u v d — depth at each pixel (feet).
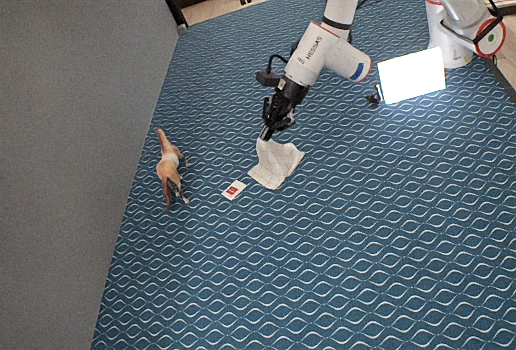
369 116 3.914
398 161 3.422
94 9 4.318
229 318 2.940
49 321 2.774
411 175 3.278
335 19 3.466
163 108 5.261
